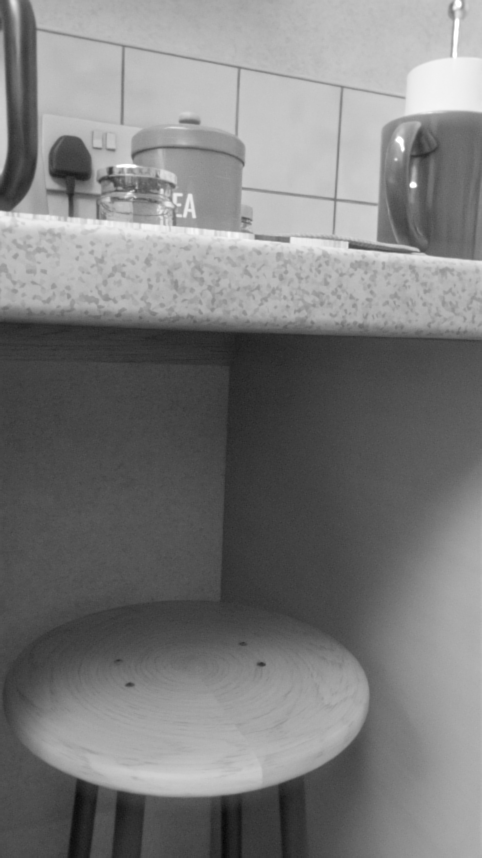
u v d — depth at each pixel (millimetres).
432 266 351
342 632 673
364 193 1004
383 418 603
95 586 951
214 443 984
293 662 581
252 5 921
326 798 706
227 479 981
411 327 352
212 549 1004
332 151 978
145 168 540
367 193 1005
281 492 806
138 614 665
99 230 293
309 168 970
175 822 1042
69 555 933
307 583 744
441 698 529
